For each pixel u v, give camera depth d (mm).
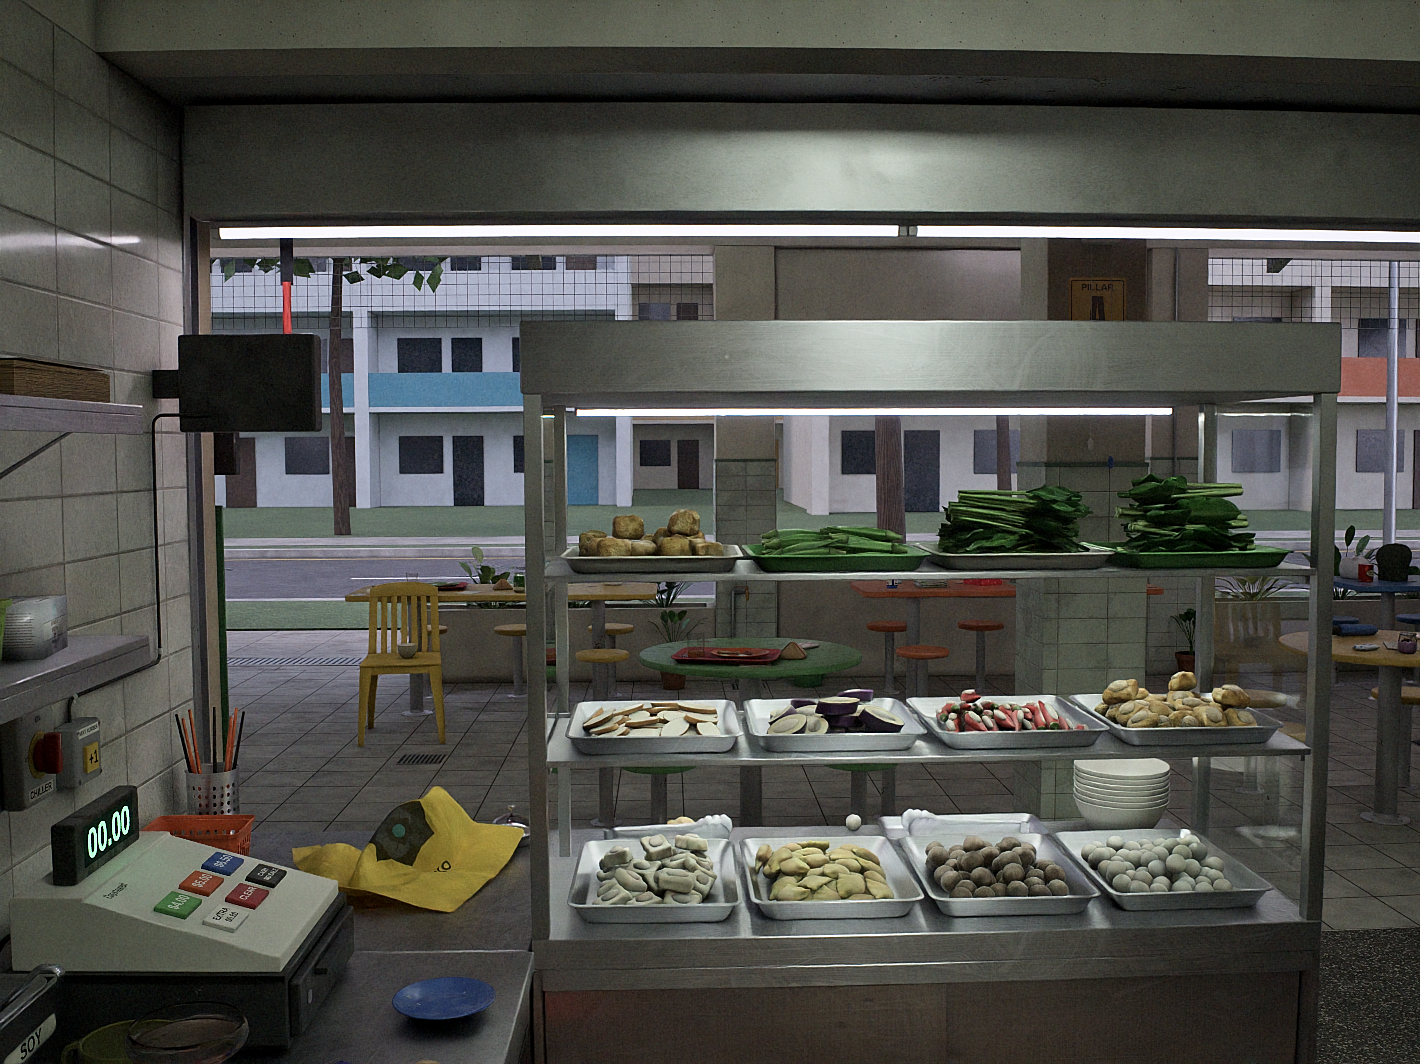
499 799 5958
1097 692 5205
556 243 8836
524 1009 1714
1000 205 2391
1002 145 2385
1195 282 8994
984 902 1917
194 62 2112
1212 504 1940
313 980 1587
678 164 2368
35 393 1374
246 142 2340
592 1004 1865
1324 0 2100
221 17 2045
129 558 2181
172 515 2377
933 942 1870
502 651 8995
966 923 1905
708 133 2366
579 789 6135
